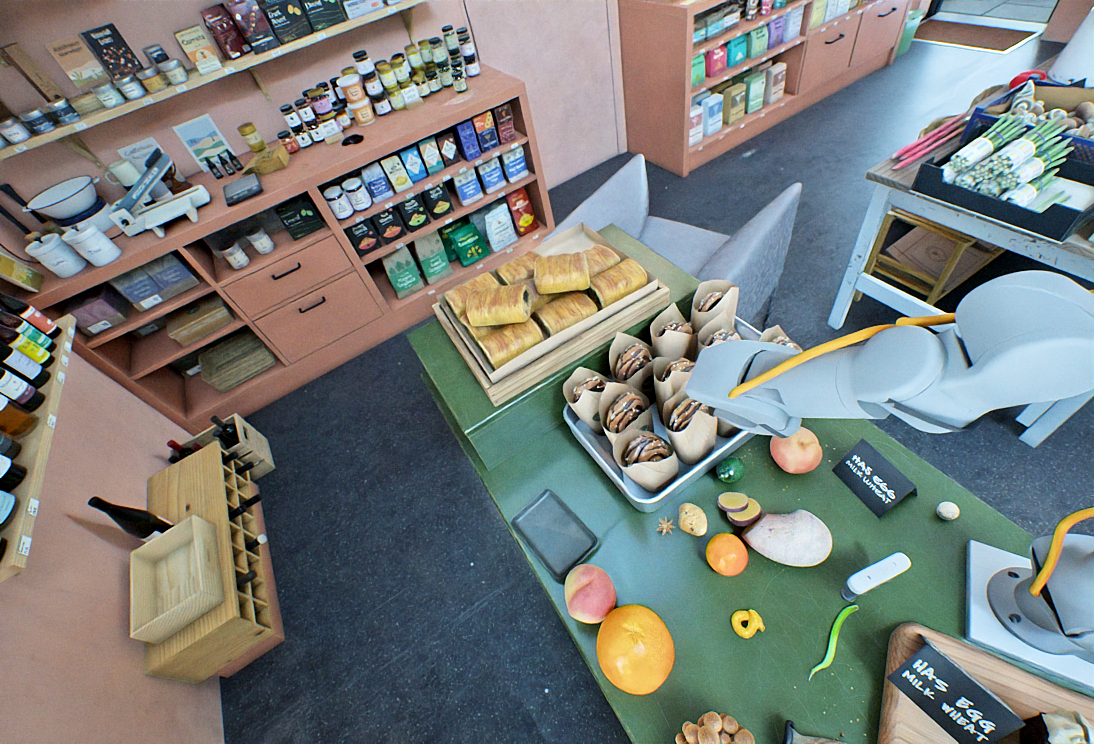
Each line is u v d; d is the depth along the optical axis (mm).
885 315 2139
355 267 2327
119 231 1988
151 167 1838
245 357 2547
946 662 554
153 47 1886
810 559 704
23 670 1123
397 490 2027
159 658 1424
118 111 1853
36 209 1857
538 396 906
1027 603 619
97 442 1757
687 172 3154
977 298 340
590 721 1397
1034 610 611
